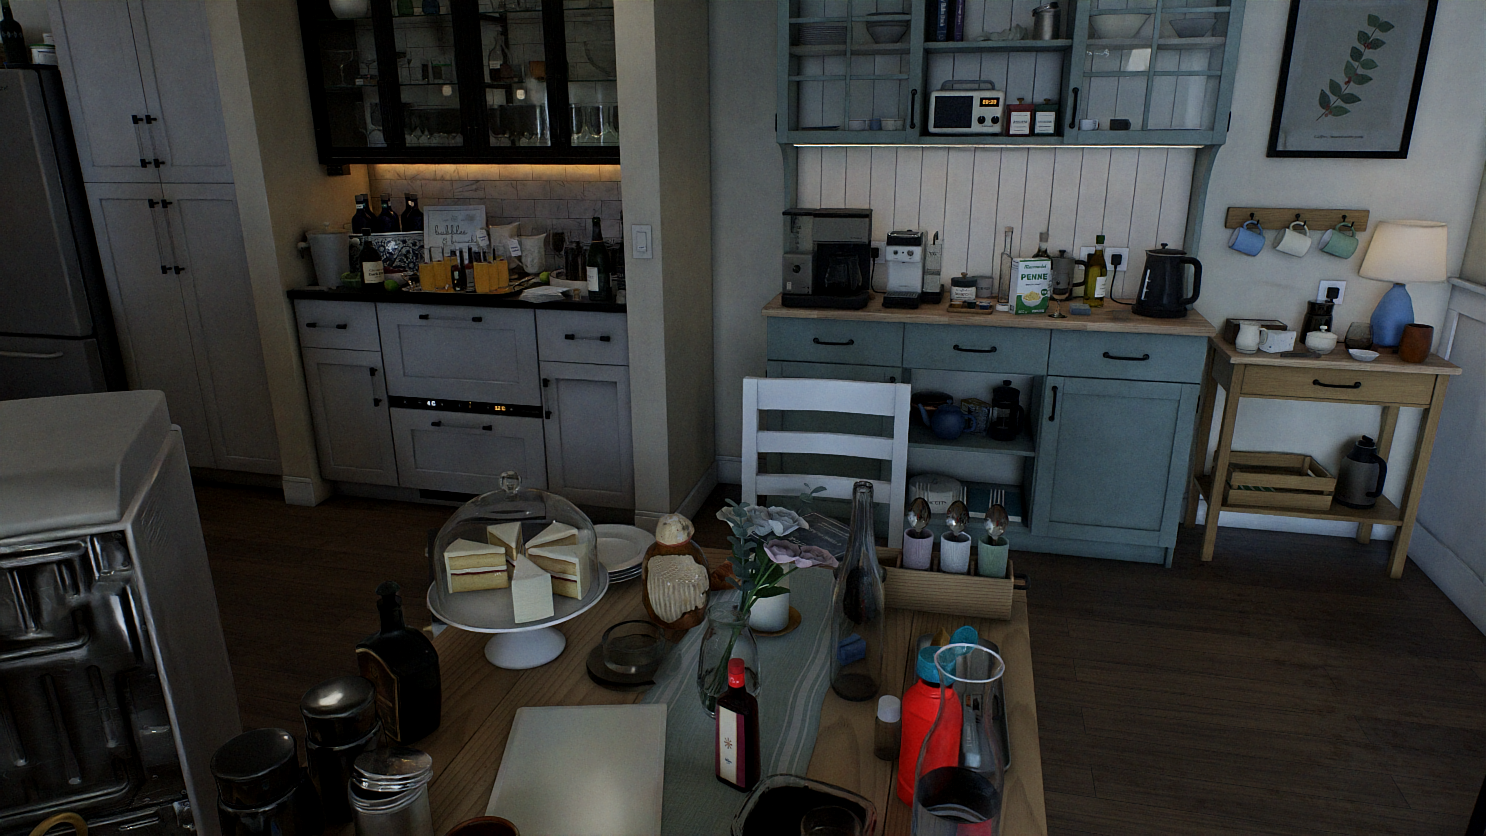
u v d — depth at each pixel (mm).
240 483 4182
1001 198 3494
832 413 3462
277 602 3153
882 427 3432
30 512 1601
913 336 3291
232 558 3473
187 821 1870
